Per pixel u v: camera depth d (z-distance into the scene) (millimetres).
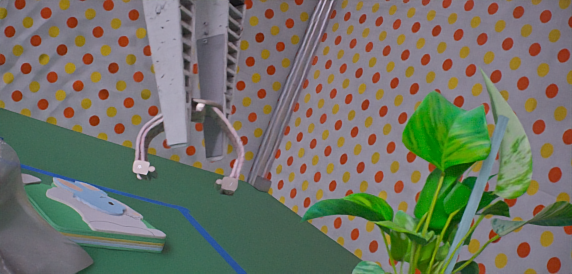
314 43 1325
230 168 1334
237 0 398
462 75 953
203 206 965
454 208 414
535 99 818
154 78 1193
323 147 1211
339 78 1231
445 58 995
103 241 597
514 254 777
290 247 922
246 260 765
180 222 818
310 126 1268
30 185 635
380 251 996
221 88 365
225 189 326
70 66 1102
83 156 961
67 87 1109
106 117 1165
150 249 646
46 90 1090
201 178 1191
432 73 1012
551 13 828
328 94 1247
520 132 414
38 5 1039
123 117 1182
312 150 1238
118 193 831
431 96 406
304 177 1235
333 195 1142
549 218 462
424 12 1070
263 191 1322
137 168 321
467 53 955
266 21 1281
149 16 323
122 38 1138
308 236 1050
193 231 800
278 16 1292
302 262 861
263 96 1326
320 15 1308
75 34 1090
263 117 1340
